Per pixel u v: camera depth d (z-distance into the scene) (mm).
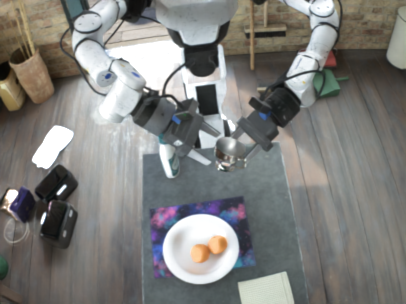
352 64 2651
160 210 1216
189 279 1040
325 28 987
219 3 1117
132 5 1154
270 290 1024
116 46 2971
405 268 1712
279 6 2416
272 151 1318
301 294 1010
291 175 2142
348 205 1990
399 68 2571
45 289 1818
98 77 873
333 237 1889
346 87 2514
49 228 1902
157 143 2353
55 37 2477
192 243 1132
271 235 1135
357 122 2326
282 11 2451
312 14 1009
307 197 2049
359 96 2457
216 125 1539
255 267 1078
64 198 2142
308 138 2284
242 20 2510
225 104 2496
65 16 2331
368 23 2529
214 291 1044
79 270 1887
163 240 1153
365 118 2340
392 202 1963
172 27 1187
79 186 2210
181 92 2592
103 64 857
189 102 822
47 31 2422
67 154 2360
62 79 2803
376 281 1701
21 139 2475
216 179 1271
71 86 2741
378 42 2686
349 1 2363
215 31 1243
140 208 2095
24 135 2495
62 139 2434
